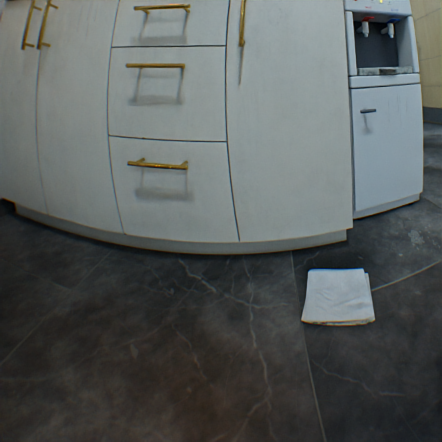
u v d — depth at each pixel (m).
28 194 0.225
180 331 0.169
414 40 0.783
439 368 0.112
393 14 0.784
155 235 0.345
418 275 0.344
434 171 0.964
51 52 0.336
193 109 0.441
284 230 0.438
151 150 0.393
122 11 0.423
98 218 0.302
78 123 0.339
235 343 0.176
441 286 0.292
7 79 0.259
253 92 0.486
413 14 2.558
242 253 0.446
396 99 0.721
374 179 0.651
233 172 0.439
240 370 0.124
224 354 0.148
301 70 0.525
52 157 0.289
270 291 0.322
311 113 0.512
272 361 0.151
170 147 0.409
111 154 0.357
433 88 2.195
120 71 0.401
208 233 0.388
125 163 0.365
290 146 0.485
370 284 0.341
